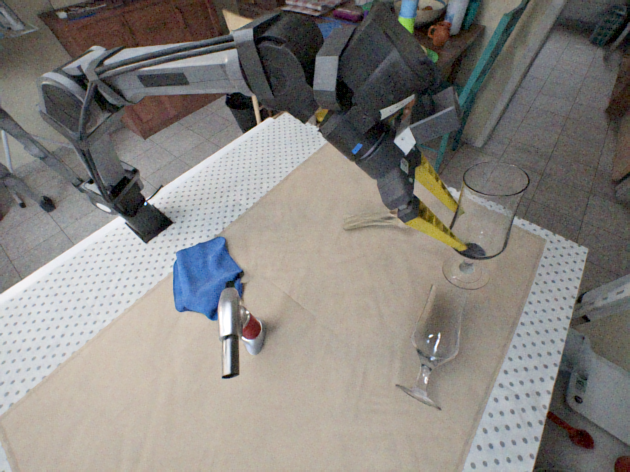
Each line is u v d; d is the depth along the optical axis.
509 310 0.499
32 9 1.654
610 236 1.538
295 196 0.685
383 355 0.460
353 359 0.458
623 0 2.963
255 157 0.781
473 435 0.394
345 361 0.457
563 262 0.553
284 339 0.481
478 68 1.270
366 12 1.450
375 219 0.601
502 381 0.433
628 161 1.705
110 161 0.447
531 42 1.451
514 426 0.399
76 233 1.673
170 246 0.607
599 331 1.091
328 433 0.400
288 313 0.508
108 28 1.693
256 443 0.396
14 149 1.897
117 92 0.285
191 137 2.225
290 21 0.219
